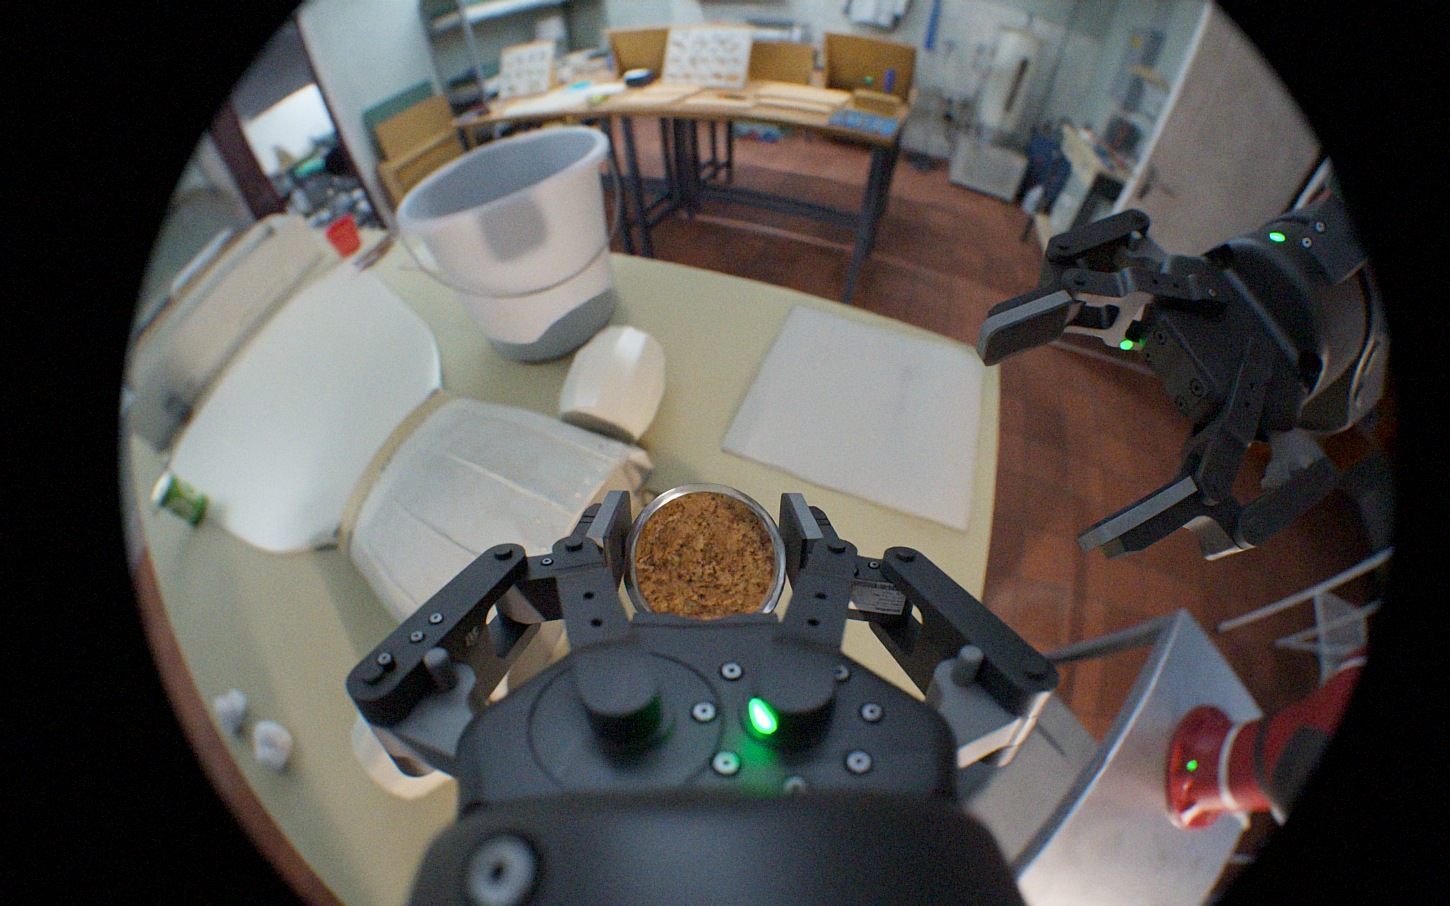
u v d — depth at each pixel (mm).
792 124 1316
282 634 351
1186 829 305
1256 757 245
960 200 2804
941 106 2942
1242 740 285
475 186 510
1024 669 67
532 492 374
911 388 593
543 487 382
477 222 362
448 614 73
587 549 105
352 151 1911
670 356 614
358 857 228
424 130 2300
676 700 64
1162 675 447
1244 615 1143
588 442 440
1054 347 1938
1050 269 136
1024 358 1871
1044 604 1248
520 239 420
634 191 1811
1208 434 95
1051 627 1204
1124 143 1566
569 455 415
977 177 2817
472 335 644
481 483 377
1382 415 911
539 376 592
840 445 540
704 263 2153
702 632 81
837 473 518
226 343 636
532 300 499
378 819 262
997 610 1244
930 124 2869
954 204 2748
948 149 3253
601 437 469
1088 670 1114
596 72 2070
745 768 52
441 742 51
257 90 2356
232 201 1207
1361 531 1299
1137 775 372
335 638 365
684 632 81
